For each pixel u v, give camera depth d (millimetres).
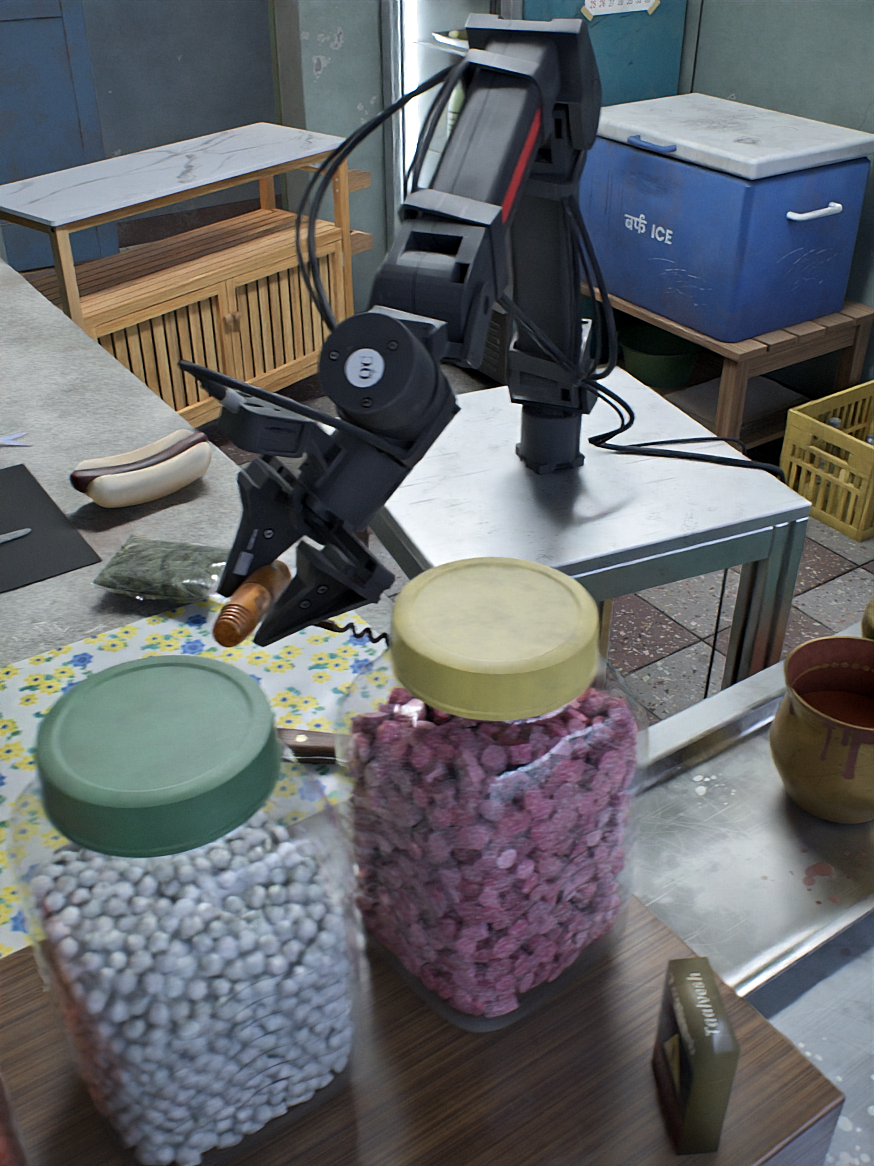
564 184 917
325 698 916
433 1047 556
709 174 2586
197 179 2715
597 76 897
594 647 495
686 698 2252
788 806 815
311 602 756
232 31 4452
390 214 3549
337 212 3139
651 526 1075
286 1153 511
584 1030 563
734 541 1098
